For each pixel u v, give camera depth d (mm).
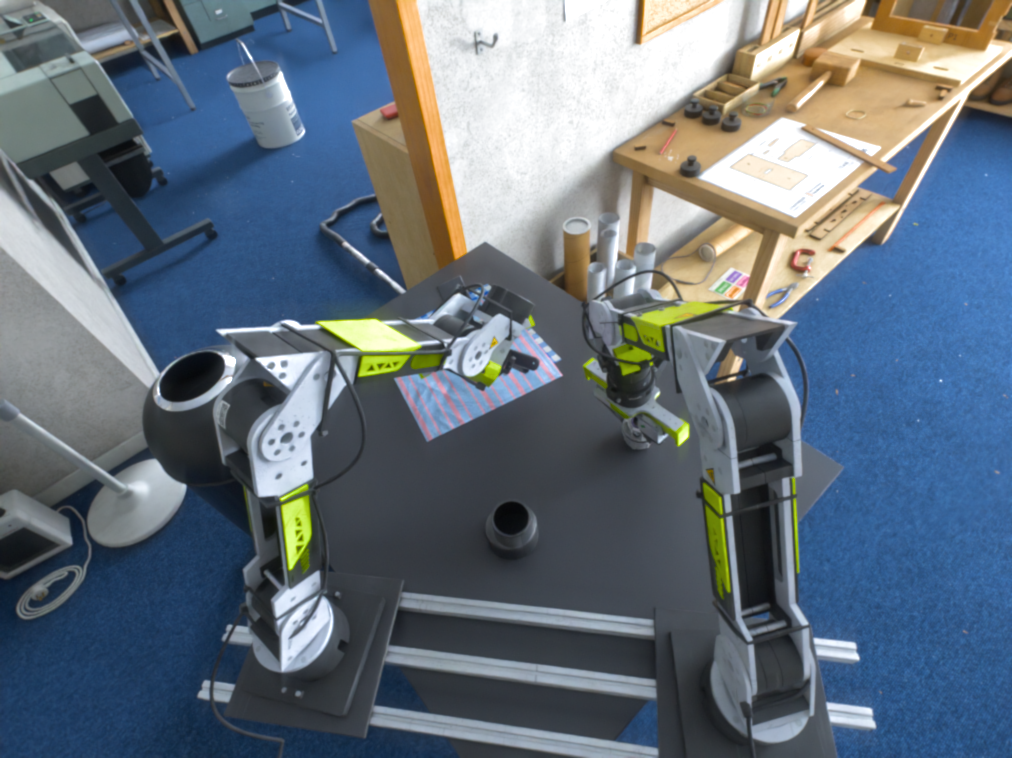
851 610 1453
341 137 3495
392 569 777
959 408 1794
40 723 1500
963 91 1600
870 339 2012
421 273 1740
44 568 1796
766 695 537
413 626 724
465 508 824
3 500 1685
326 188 3118
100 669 1573
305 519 509
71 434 1861
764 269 1486
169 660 1567
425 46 1049
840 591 1485
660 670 637
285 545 506
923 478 1659
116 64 4841
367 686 661
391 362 502
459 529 804
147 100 4239
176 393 1398
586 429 889
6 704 1542
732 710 536
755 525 494
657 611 678
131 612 1669
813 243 2079
